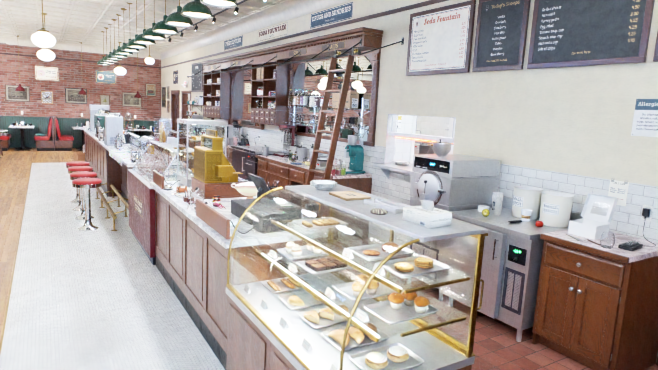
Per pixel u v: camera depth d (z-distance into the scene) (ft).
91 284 14.390
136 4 26.784
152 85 57.165
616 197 12.021
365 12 21.026
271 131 30.178
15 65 49.696
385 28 19.847
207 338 11.180
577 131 12.853
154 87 57.323
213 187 13.434
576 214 12.824
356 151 20.780
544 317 11.618
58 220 21.667
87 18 35.382
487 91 15.408
